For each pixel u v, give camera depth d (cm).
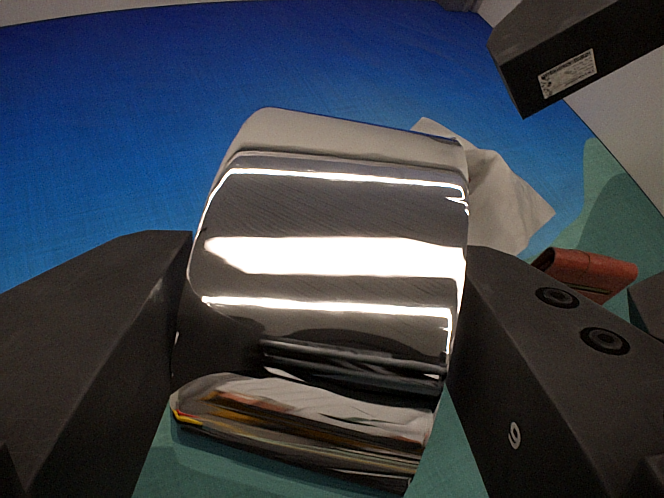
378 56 66.2
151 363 7.7
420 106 61.6
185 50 57.4
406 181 9.5
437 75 67.1
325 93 58.4
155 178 45.3
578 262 40.0
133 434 6.8
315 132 10.4
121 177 44.5
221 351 8.6
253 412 8.8
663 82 57.1
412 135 11.1
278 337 8.5
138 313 7.0
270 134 10.2
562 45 11.5
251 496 31.9
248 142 9.9
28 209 40.2
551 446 5.3
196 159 47.8
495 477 6.8
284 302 8.5
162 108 50.8
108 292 7.5
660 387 5.7
